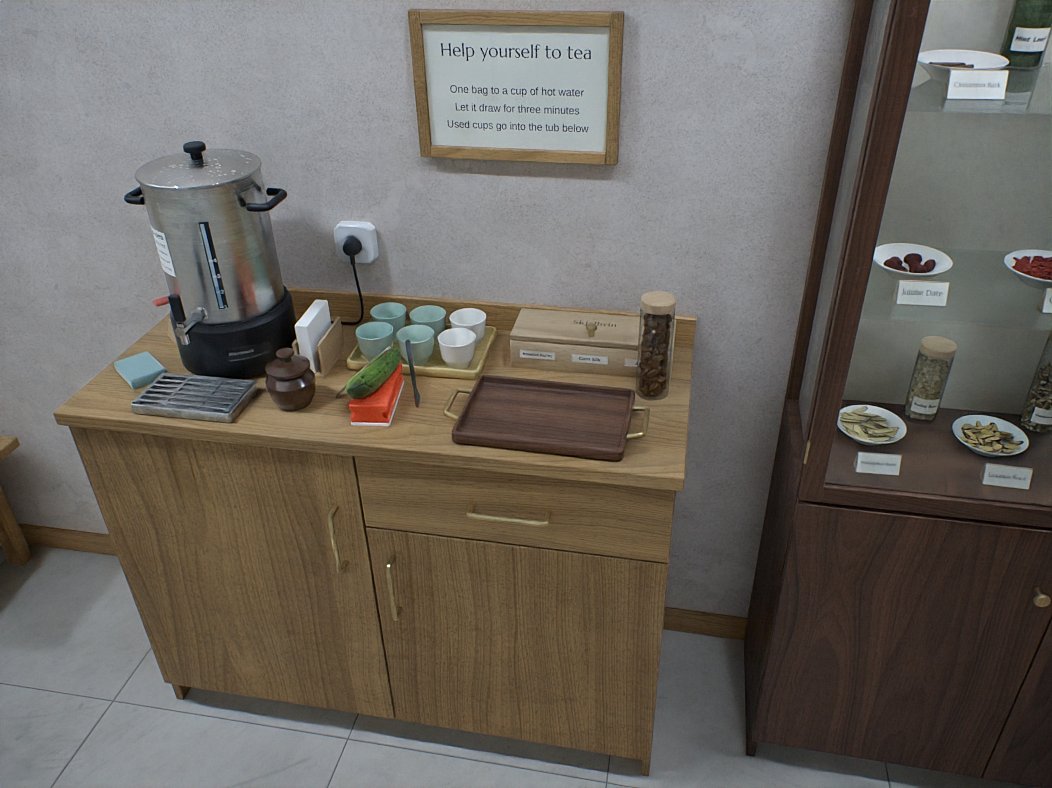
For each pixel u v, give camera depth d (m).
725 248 1.659
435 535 1.601
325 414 1.581
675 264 1.697
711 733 1.984
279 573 1.742
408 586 1.688
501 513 1.536
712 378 1.819
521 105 1.576
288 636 1.847
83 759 1.965
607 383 1.651
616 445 1.469
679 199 1.625
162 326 1.883
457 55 1.551
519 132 1.604
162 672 2.010
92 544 2.511
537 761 1.933
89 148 1.815
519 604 1.654
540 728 1.847
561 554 1.561
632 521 1.486
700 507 2.011
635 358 1.642
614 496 1.464
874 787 1.868
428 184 1.708
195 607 1.855
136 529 1.754
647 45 1.490
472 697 1.836
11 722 2.053
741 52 1.467
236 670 1.950
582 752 1.949
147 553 1.788
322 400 1.621
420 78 1.576
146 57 1.682
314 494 1.602
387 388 1.568
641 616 1.606
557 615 1.649
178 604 1.861
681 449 1.469
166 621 1.902
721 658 2.162
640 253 1.699
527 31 1.505
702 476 1.962
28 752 1.985
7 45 1.726
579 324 1.696
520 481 1.487
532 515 1.524
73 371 2.167
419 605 1.712
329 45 1.599
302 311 1.913
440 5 1.522
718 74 1.493
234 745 1.985
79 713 2.069
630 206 1.651
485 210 1.714
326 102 1.659
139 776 1.926
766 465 1.911
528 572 1.602
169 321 1.829
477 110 1.597
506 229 1.727
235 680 1.971
